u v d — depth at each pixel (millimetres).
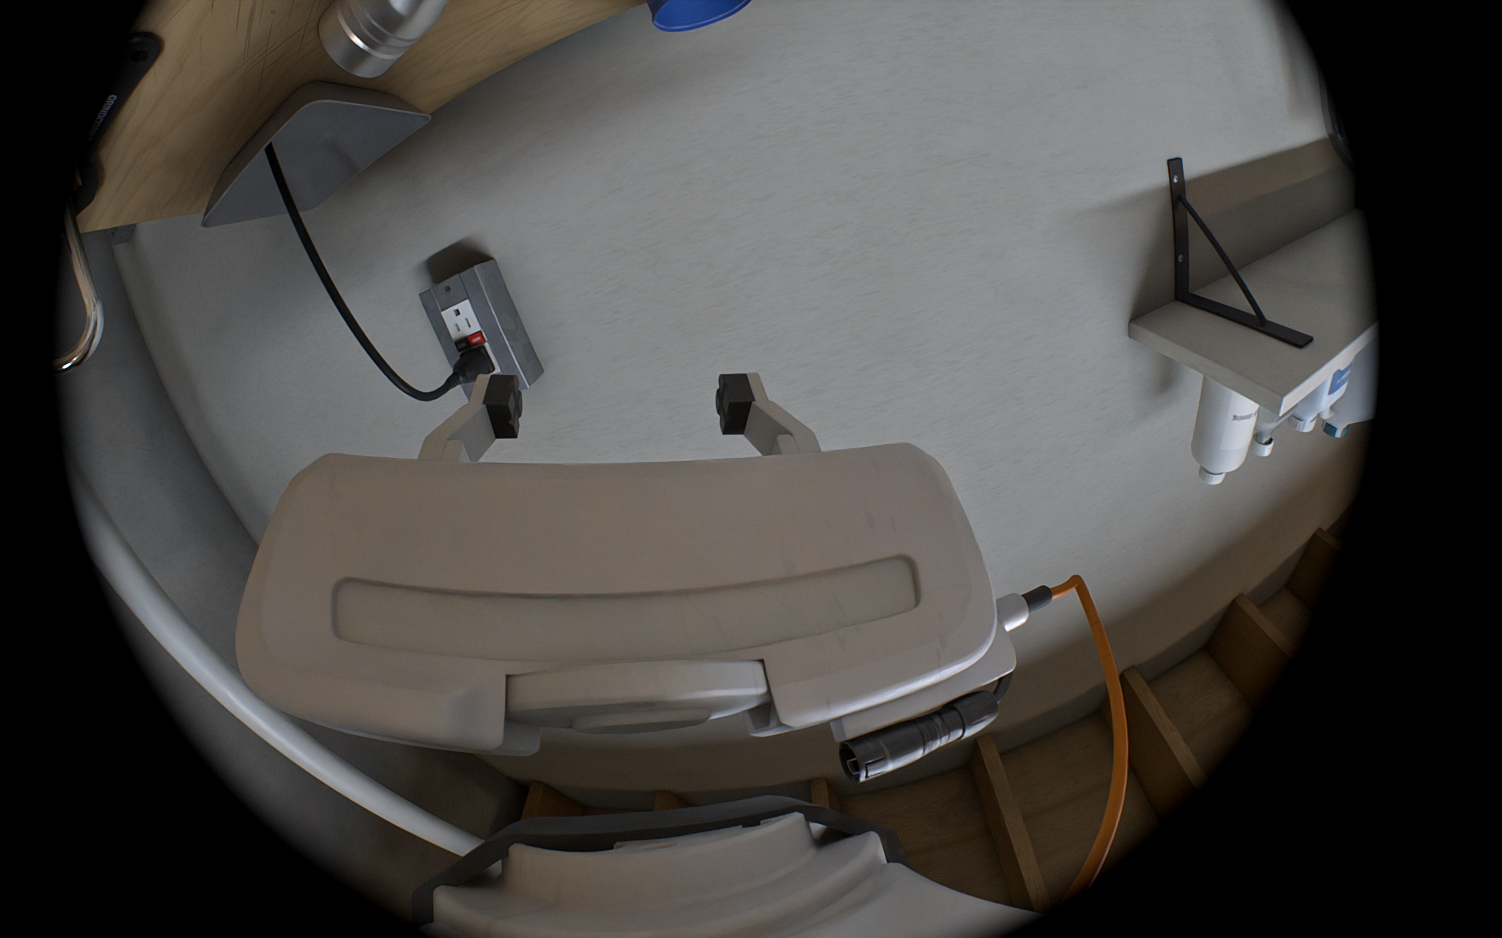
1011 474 421
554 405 410
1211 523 462
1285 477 433
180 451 464
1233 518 461
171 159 129
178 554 395
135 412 388
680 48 306
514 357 356
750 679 71
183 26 74
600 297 375
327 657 55
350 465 96
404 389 260
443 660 66
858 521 110
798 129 324
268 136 156
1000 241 343
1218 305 290
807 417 404
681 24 237
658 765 712
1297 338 192
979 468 419
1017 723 665
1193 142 287
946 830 611
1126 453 411
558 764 761
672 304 374
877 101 313
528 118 326
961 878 483
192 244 366
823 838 54
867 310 369
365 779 338
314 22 128
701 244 357
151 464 397
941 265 353
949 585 94
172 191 151
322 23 117
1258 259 315
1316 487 448
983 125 312
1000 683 84
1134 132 295
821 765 696
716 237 355
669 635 83
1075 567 477
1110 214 325
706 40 303
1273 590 579
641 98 320
